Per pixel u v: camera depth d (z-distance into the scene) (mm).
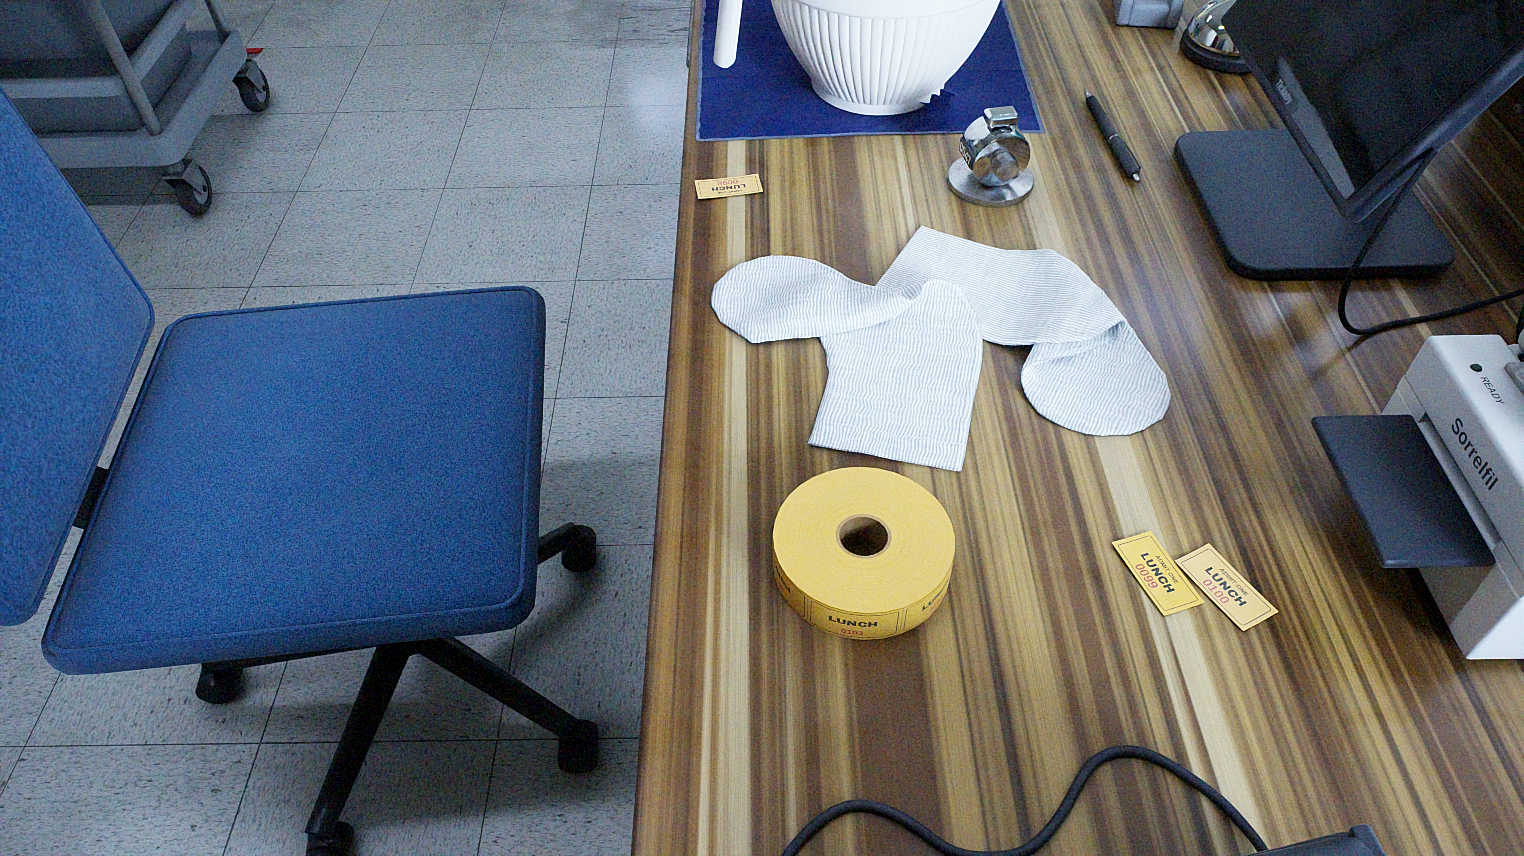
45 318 989
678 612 584
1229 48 942
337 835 1225
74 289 1042
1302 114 727
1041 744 528
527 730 1362
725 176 865
